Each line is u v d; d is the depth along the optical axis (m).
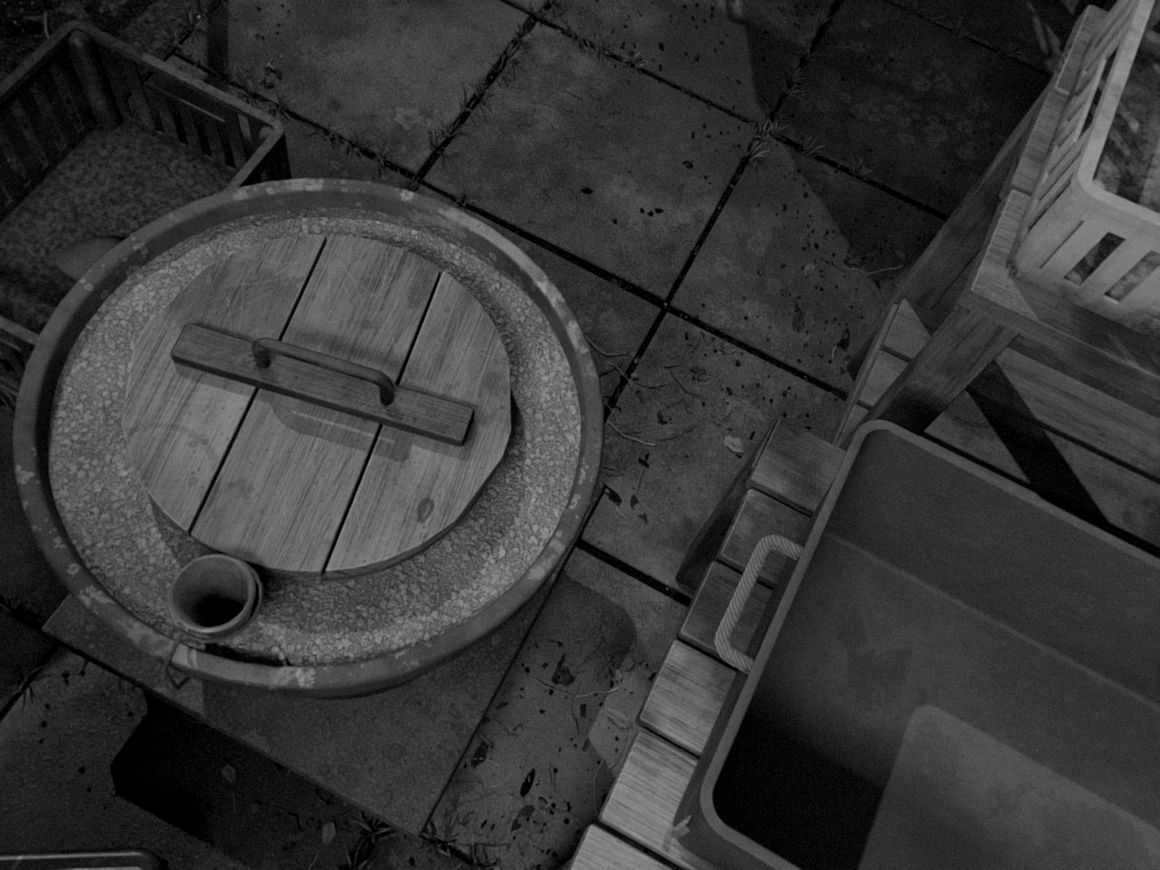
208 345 0.939
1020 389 1.508
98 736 1.348
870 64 2.053
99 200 1.471
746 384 1.706
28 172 1.439
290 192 1.072
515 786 1.391
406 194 1.090
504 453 0.959
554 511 0.986
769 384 1.712
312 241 1.019
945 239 1.435
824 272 1.826
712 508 1.602
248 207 1.068
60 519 0.917
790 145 1.945
